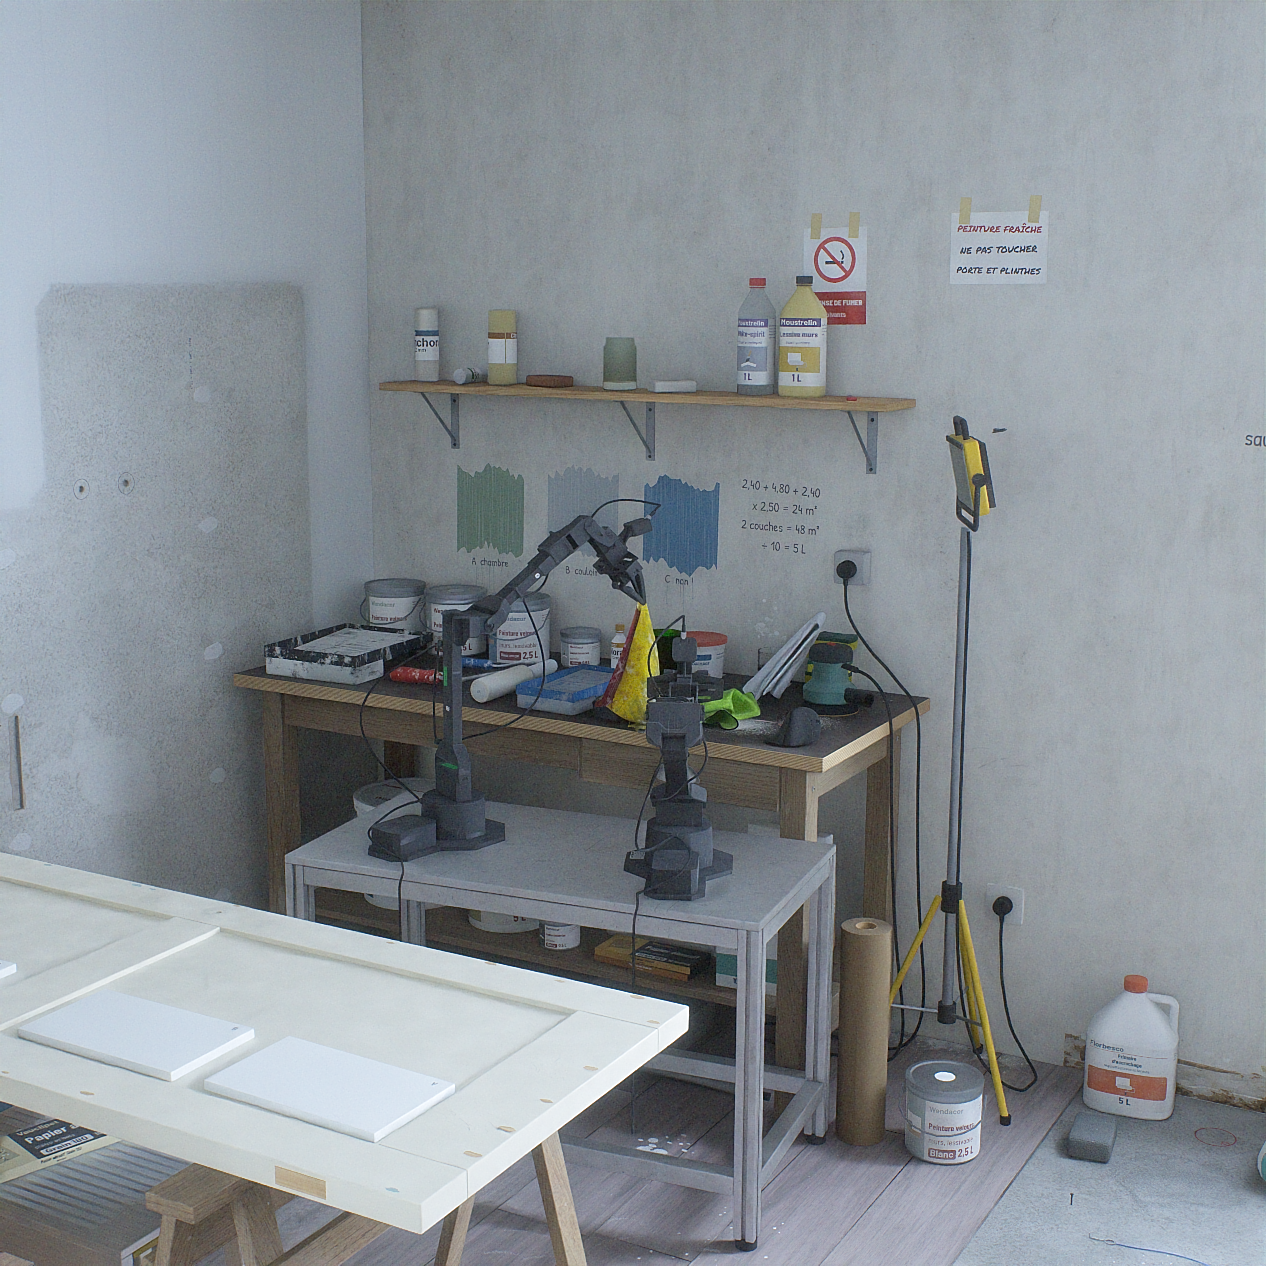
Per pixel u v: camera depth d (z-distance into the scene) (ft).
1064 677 12.728
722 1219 11.024
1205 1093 12.721
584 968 13.149
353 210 14.859
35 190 11.964
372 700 13.275
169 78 12.917
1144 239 11.964
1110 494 12.355
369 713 13.529
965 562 12.099
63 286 12.256
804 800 11.807
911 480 13.043
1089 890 12.898
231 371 13.781
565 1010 7.815
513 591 11.699
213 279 13.510
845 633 13.499
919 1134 11.748
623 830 11.943
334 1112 6.785
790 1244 10.743
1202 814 12.409
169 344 13.180
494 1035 7.578
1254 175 11.563
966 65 12.351
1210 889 12.469
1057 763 12.858
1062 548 12.581
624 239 13.860
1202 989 12.613
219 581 13.896
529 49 13.991
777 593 13.721
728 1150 11.894
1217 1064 12.650
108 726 13.026
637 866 11.125
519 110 14.124
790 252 13.209
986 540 12.842
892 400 12.727
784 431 13.470
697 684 11.435
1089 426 12.348
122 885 9.331
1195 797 12.414
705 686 11.632
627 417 14.106
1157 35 11.711
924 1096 11.667
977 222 12.488
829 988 11.814
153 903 9.067
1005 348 12.544
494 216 14.396
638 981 12.935
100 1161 8.295
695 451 13.863
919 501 13.040
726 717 12.449
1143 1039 12.348
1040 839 13.015
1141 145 11.874
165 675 13.483
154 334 13.039
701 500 13.906
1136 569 12.352
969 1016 13.246
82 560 12.651
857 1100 11.900
